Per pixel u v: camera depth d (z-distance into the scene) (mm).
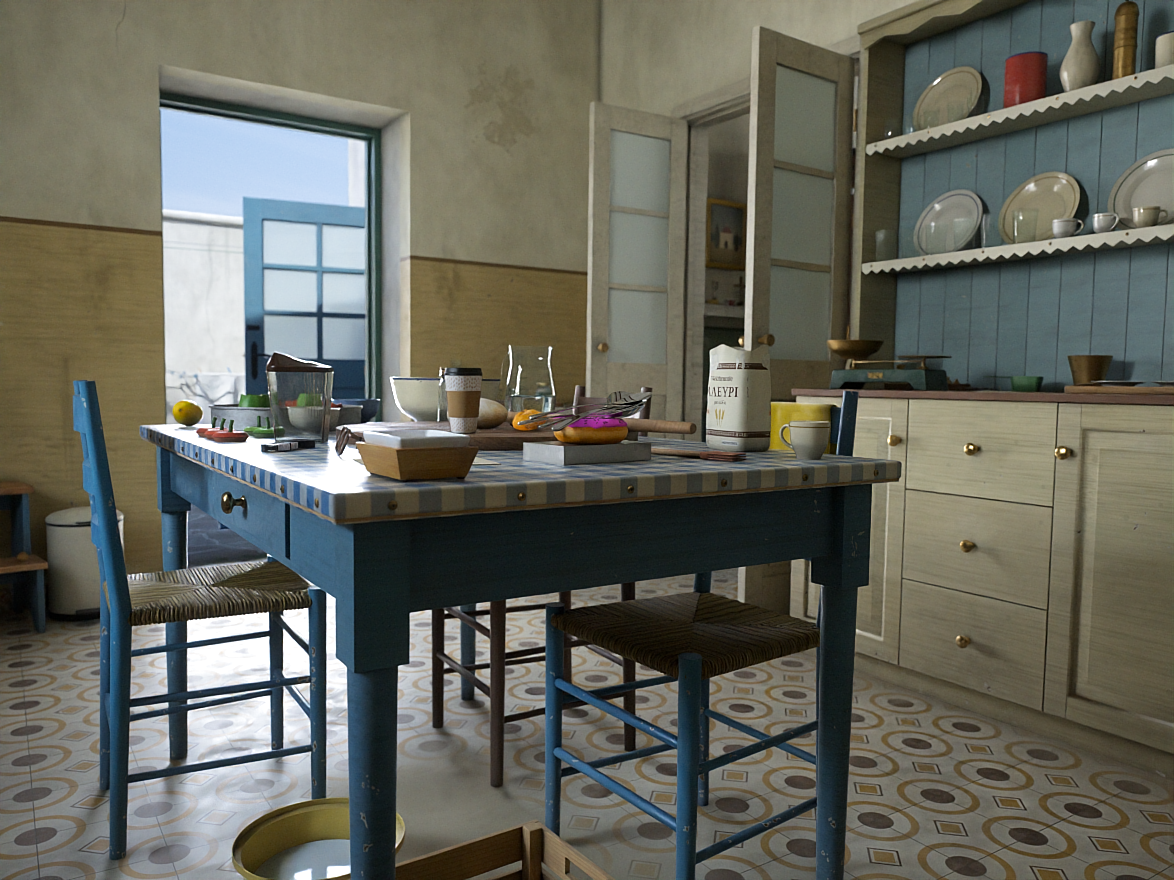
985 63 2782
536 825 1455
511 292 4381
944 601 2438
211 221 7139
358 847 944
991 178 2775
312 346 6043
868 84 2937
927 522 2476
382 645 925
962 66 2847
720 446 1485
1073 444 2134
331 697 2450
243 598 1713
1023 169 2688
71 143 3328
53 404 3350
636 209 3900
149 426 1973
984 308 2807
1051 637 2192
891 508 2575
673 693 2519
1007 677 2291
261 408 1804
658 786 1936
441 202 4149
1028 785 1965
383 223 4345
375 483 945
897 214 3058
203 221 7112
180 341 7093
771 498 1248
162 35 3470
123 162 3425
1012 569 2272
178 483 1892
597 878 1326
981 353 2819
